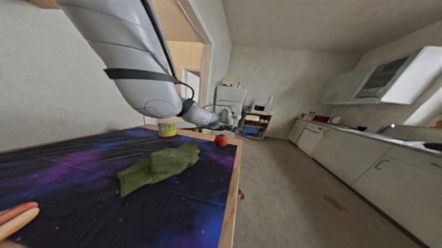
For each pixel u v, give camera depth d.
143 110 0.125
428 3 0.847
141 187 0.192
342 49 1.551
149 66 0.109
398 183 0.660
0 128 0.235
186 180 0.222
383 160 0.735
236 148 0.419
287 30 1.331
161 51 0.118
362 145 0.900
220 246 0.128
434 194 0.539
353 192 0.915
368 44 1.381
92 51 0.334
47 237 0.116
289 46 1.652
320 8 1.003
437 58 0.848
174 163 0.239
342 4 0.941
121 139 0.363
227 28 1.413
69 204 0.150
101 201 0.160
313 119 1.984
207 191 0.203
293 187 0.882
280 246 0.488
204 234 0.137
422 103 0.931
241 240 0.490
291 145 1.982
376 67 1.140
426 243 0.525
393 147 0.722
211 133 1.892
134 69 0.101
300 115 2.084
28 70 0.247
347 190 0.937
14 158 0.218
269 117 1.915
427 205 0.549
